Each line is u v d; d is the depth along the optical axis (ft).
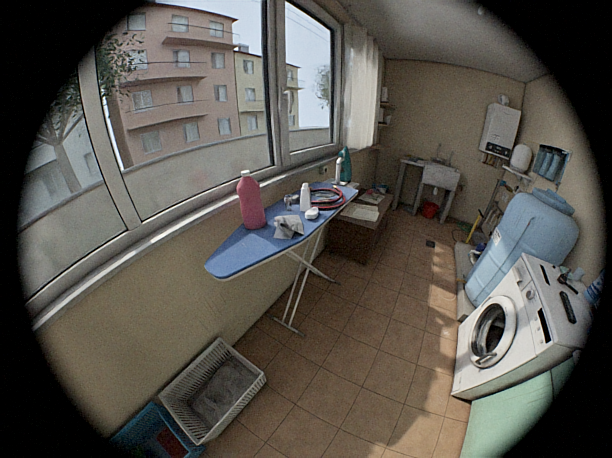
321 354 3.660
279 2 1.627
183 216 2.202
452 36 2.828
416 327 4.038
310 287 5.296
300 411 2.630
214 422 2.221
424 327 4.005
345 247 6.006
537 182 3.514
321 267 5.974
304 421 2.464
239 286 3.453
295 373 3.296
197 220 2.173
